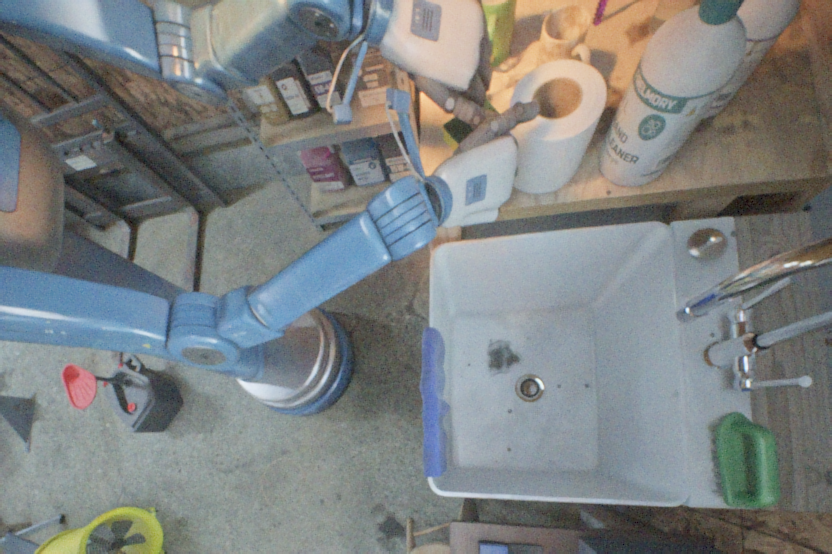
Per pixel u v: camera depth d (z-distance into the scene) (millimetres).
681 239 533
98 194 1733
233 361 553
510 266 681
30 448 1998
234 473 1661
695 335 517
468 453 882
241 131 1502
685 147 506
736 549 660
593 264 663
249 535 1614
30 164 473
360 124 1093
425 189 389
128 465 1814
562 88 463
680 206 569
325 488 1548
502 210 564
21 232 457
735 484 460
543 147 462
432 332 603
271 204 1752
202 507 1686
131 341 460
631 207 611
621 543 581
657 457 575
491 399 880
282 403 1393
